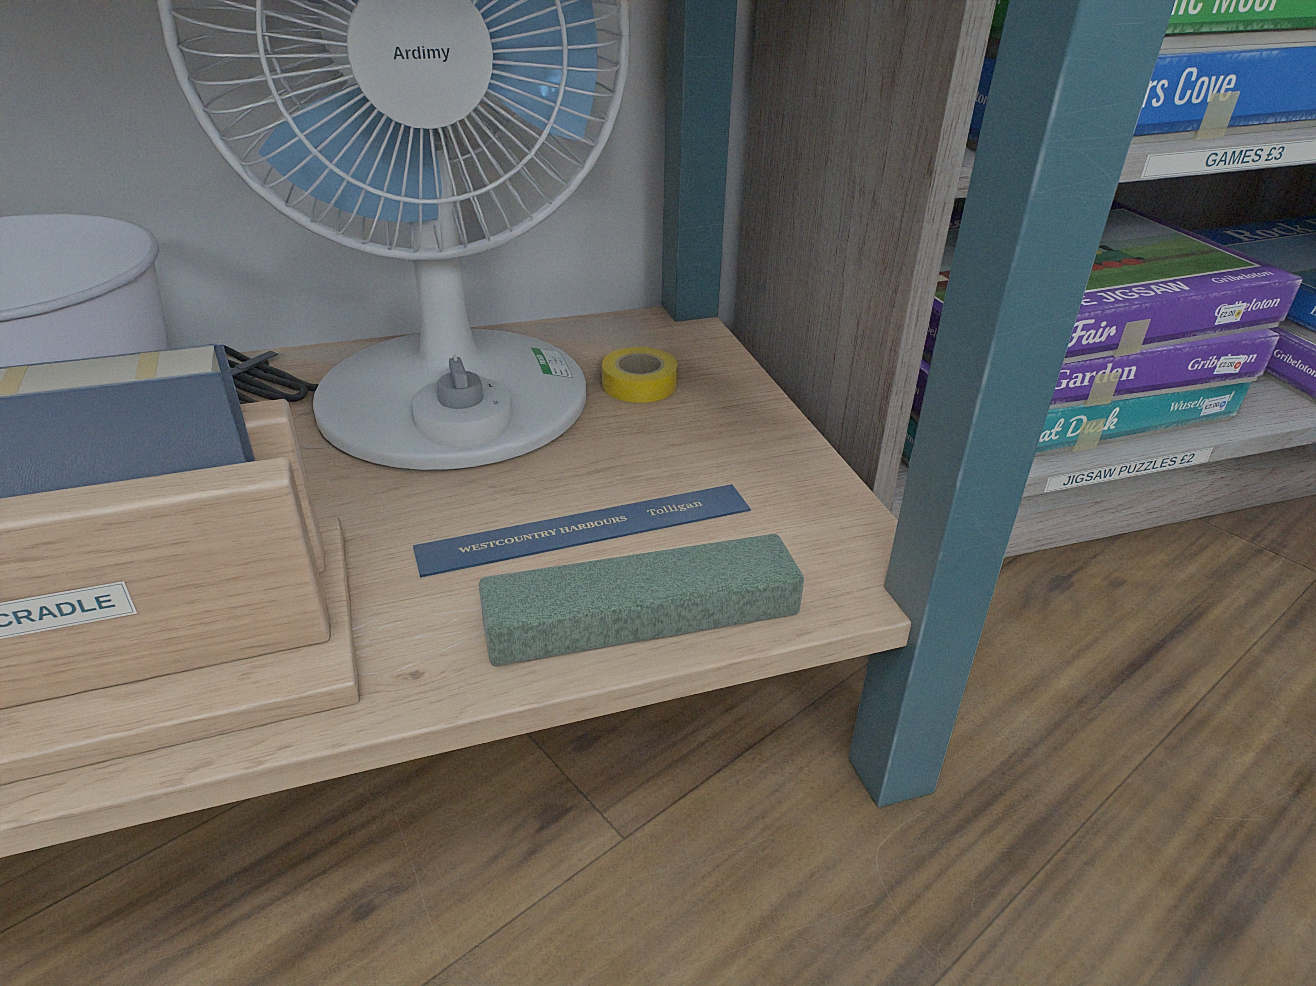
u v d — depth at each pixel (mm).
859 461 740
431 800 621
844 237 706
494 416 652
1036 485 782
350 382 713
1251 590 817
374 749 461
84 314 565
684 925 553
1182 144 647
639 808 619
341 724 468
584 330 851
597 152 625
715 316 881
